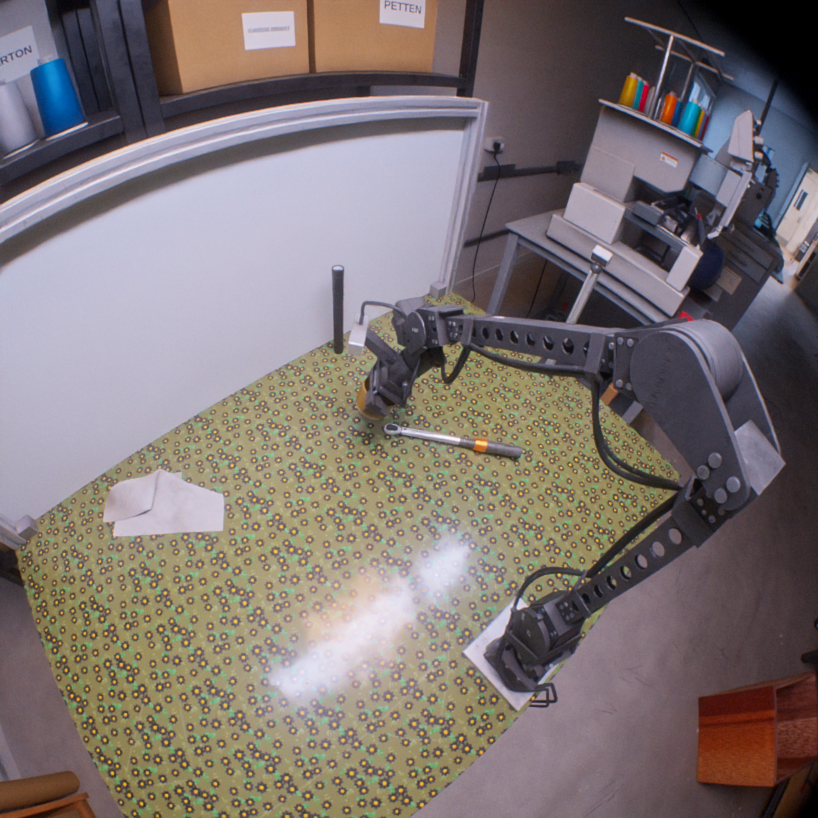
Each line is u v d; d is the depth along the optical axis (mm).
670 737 944
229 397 900
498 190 1860
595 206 899
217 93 485
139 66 373
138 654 589
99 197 423
